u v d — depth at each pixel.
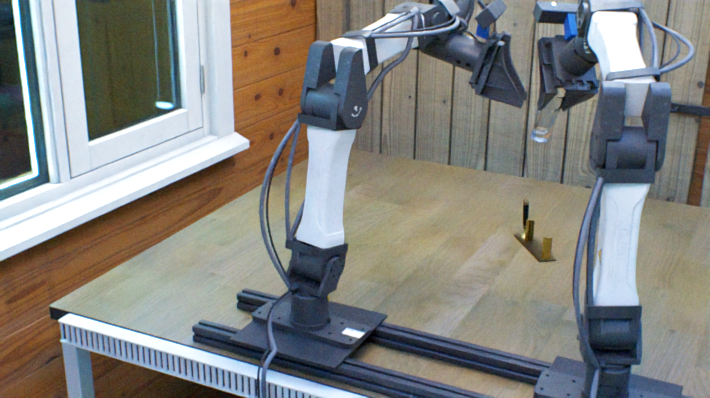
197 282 1.801
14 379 1.896
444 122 2.574
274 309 1.508
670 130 2.287
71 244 1.969
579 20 1.439
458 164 2.594
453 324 1.661
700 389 1.476
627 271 1.304
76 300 1.723
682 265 1.912
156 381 2.323
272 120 2.572
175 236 2.007
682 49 2.214
